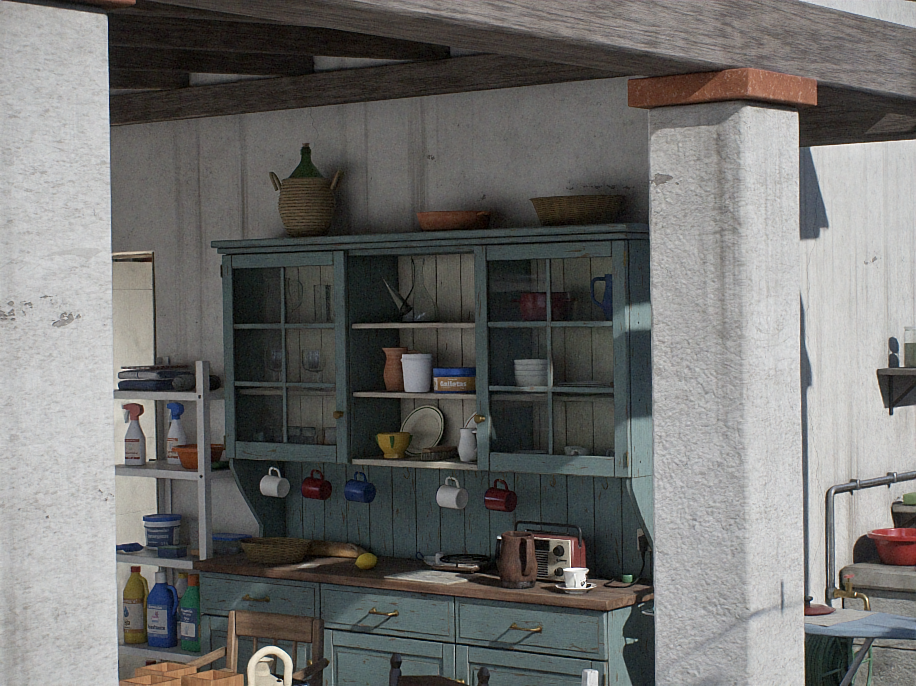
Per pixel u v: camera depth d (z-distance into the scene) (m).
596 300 6.532
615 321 6.324
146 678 4.903
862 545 7.031
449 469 7.140
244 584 7.151
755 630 4.123
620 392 6.320
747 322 4.103
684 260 4.185
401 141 7.254
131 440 7.774
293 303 7.583
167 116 7.909
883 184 7.165
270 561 7.195
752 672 4.119
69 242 2.636
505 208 6.975
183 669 4.988
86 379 2.661
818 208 6.760
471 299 7.057
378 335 7.169
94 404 2.672
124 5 2.691
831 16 4.444
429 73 7.087
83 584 2.658
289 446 7.205
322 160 7.492
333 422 7.475
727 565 4.141
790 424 4.247
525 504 6.937
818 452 6.760
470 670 6.541
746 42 4.137
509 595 6.409
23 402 2.574
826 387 6.807
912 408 7.362
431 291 7.168
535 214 6.897
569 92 6.795
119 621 9.326
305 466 7.568
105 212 2.686
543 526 6.892
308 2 3.083
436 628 6.612
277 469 7.388
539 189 6.884
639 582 6.572
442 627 6.596
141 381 7.706
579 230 6.363
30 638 2.585
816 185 6.749
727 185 4.116
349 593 6.844
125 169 8.156
